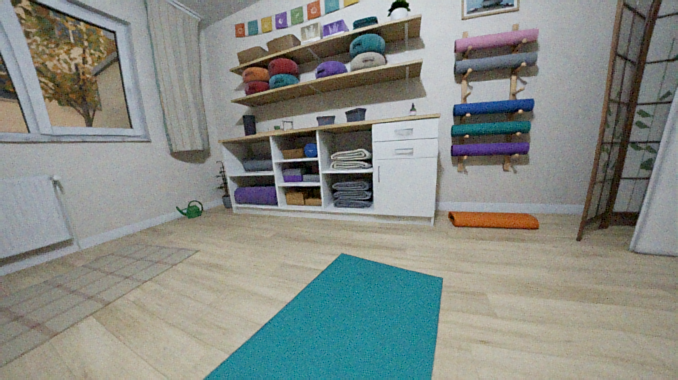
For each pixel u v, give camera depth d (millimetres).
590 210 1094
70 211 1383
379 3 1696
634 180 1110
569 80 1360
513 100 1443
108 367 537
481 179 1761
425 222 1599
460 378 493
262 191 2126
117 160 1688
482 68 1464
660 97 977
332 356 588
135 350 604
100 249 1440
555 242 1136
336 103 2064
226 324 730
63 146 1333
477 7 1450
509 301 738
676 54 918
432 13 1579
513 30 1396
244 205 2246
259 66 2055
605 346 501
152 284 986
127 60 1733
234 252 1331
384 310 760
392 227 1603
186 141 2128
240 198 2241
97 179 1550
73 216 1400
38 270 1115
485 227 1460
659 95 977
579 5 1223
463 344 591
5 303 804
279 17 2031
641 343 490
